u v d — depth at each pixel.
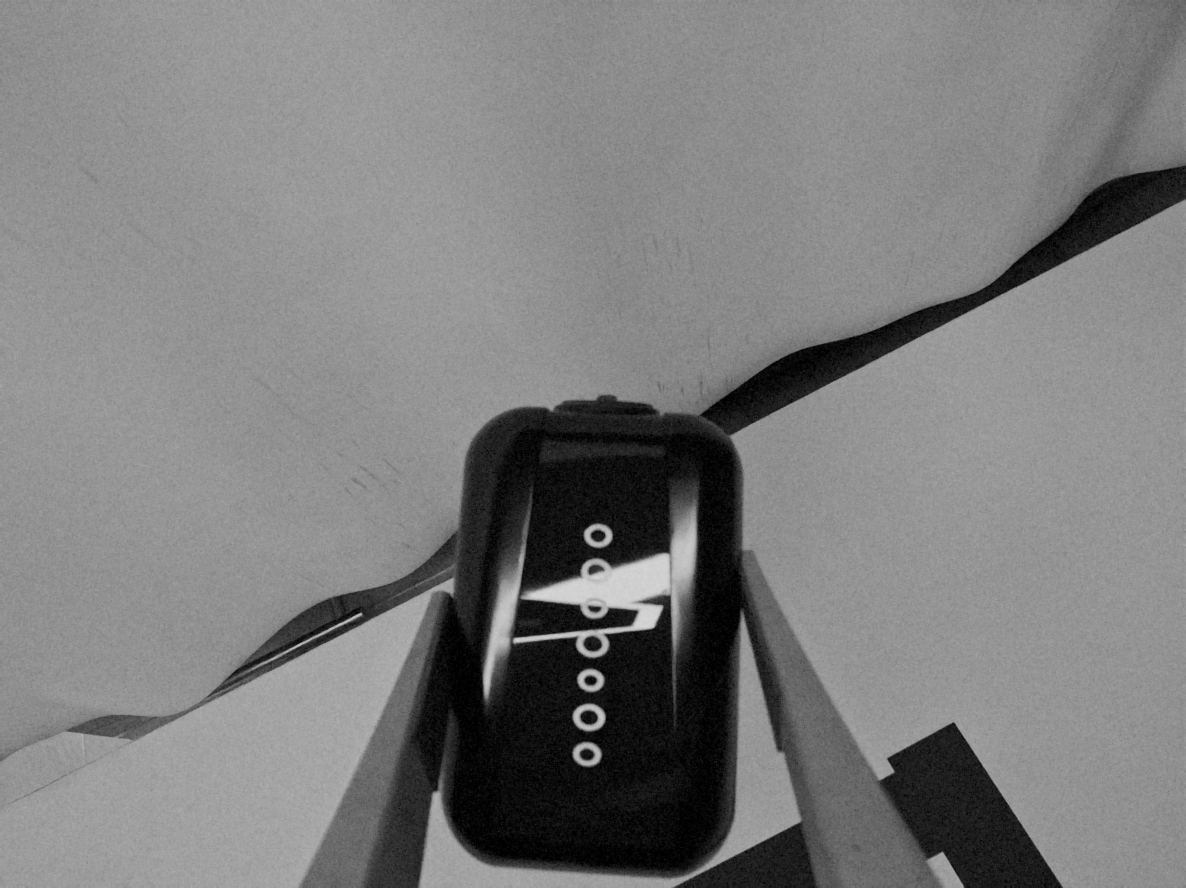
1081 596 0.364
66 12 0.167
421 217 0.238
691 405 0.437
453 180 0.227
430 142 0.214
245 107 0.199
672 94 0.257
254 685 0.432
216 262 0.235
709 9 0.240
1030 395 0.416
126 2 0.170
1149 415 0.397
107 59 0.179
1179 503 0.374
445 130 0.212
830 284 0.409
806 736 0.128
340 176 0.222
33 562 0.300
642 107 0.253
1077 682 0.347
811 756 0.125
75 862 0.405
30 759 1.305
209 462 0.297
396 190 0.227
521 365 0.314
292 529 0.360
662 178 0.284
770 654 0.148
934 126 0.327
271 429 0.297
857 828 0.112
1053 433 0.403
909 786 0.342
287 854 0.385
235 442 0.291
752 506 0.420
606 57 0.229
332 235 0.244
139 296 0.225
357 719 0.411
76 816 0.418
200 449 0.288
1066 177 0.408
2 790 1.289
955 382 0.429
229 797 0.405
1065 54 0.311
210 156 0.209
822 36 0.275
